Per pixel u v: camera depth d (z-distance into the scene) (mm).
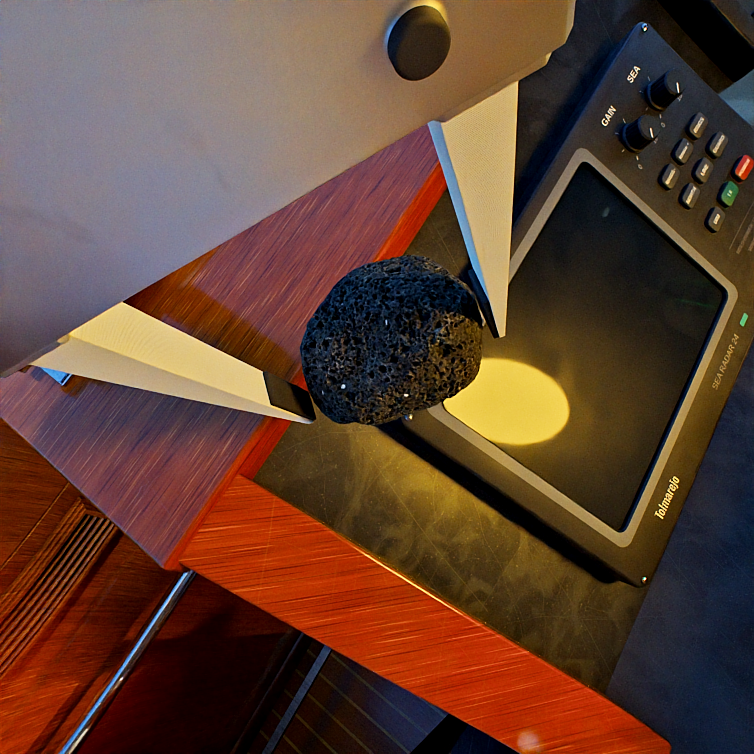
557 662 297
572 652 301
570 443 294
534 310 295
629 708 299
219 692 979
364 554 249
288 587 237
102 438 261
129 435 257
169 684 825
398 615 250
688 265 335
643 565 298
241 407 154
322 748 1136
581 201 312
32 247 52
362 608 245
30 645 553
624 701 301
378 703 1141
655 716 294
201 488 232
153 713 820
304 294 266
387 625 248
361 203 284
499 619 288
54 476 512
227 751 1118
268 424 241
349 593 244
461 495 288
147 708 800
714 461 343
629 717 280
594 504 295
